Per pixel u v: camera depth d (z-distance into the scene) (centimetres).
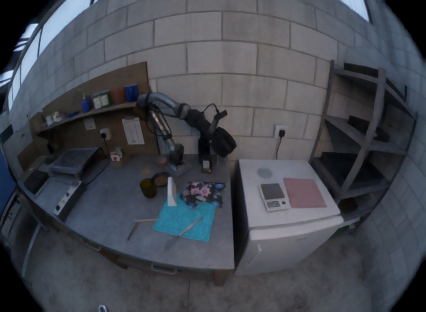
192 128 93.2
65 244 88.8
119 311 53.6
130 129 89.4
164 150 103.1
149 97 63.2
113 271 87.9
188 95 81.0
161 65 69.9
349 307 35.9
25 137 70.8
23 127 62.9
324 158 89.7
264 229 56.0
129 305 63.0
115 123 87.9
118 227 51.8
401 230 34.5
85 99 68.0
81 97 73.3
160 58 67.4
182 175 84.0
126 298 68.3
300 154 101.6
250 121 89.4
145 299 73.0
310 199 66.8
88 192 66.8
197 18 53.8
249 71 71.8
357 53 49.1
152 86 77.1
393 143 52.5
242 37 60.3
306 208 62.4
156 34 58.1
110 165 91.3
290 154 102.0
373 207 82.5
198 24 56.2
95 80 68.0
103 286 69.8
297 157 103.3
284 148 99.3
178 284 91.3
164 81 75.6
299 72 68.8
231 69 71.8
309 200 66.3
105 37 52.8
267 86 76.1
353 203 90.3
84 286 58.8
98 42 53.3
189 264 42.5
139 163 93.8
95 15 37.7
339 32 44.7
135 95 69.2
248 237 55.9
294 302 68.4
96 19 40.5
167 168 87.5
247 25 55.7
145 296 75.6
